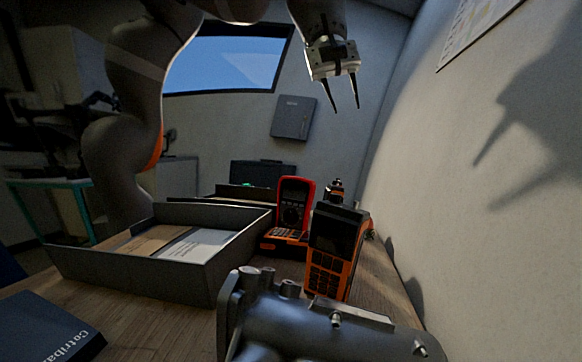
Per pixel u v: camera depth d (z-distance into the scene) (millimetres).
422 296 326
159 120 228
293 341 116
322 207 199
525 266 147
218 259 181
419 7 581
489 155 191
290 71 958
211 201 341
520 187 151
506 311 163
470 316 211
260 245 301
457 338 226
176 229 284
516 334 148
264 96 1053
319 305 131
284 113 1144
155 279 143
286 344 115
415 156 431
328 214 199
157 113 208
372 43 886
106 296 115
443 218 290
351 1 582
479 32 146
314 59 212
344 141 1465
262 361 106
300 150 1445
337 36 187
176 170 987
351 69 248
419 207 380
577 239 98
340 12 150
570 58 56
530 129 125
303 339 118
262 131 1255
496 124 171
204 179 1352
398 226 488
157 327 132
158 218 279
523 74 109
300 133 1259
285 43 762
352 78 262
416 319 288
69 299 78
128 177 225
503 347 159
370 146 1417
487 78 167
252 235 276
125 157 191
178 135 984
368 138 1477
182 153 1110
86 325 70
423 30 459
